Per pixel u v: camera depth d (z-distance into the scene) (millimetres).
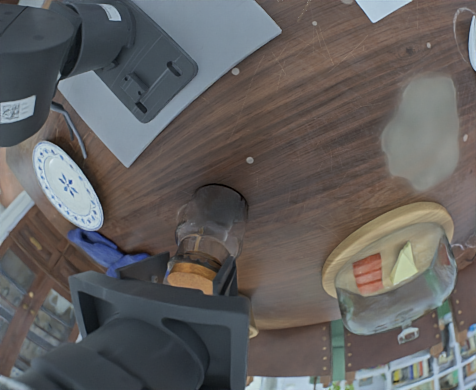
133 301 76
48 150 229
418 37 95
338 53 131
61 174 270
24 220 839
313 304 388
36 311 662
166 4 117
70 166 239
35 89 57
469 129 120
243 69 156
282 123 179
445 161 153
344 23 114
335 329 1388
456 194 171
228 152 205
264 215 247
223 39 133
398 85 130
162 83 152
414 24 89
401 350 333
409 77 122
